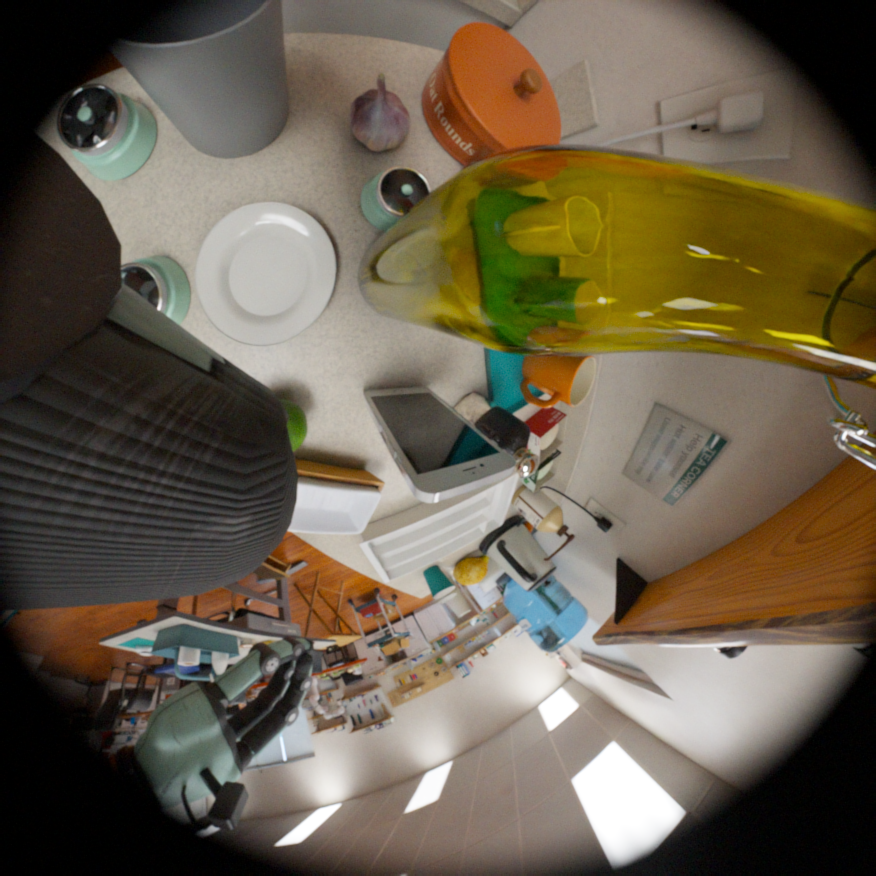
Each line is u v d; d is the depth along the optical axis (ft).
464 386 1.010
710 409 0.622
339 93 0.256
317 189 0.403
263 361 0.553
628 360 0.963
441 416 0.677
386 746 4.719
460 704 6.799
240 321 0.437
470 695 7.203
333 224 0.480
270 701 0.297
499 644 9.682
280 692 0.346
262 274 0.437
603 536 1.654
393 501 1.113
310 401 0.691
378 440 0.904
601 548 1.729
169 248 0.262
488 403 0.946
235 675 0.253
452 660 9.282
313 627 6.949
